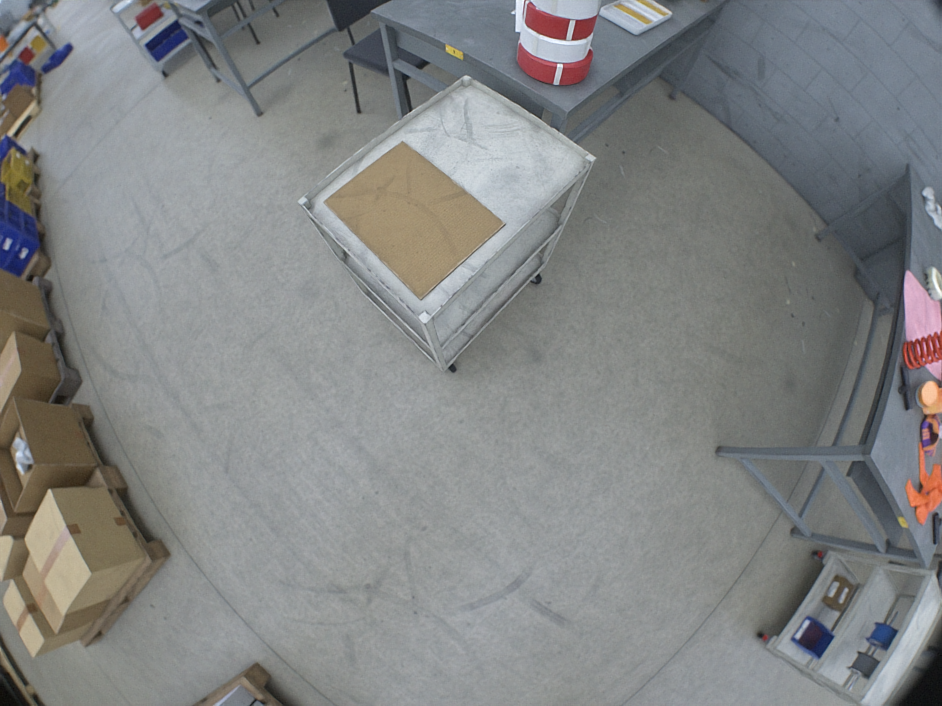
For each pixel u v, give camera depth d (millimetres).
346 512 1389
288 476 1425
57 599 757
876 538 705
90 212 1839
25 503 873
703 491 1375
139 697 1001
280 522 1372
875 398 837
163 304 1636
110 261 1721
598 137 1853
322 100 1960
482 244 828
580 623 1243
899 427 607
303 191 1780
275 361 1554
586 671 1171
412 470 1435
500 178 878
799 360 1513
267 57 2129
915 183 862
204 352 1567
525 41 798
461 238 829
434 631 1250
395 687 1166
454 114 938
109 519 1123
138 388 1519
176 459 1432
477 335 1432
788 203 1767
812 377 1487
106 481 1263
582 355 1546
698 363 1526
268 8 1426
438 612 1274
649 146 1844
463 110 942
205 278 1667
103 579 923
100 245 1757
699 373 1514
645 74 1165
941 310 698
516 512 1386
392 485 1420
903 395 631
